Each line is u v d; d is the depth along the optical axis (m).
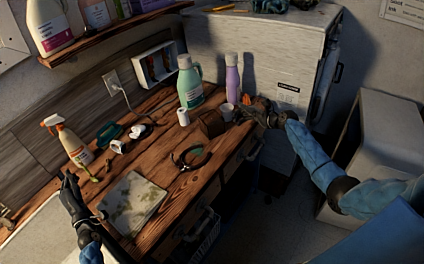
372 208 0.274
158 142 0.838
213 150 0.781
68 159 0.803
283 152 1.198
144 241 0.539
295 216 1.414
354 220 1.121
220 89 1.089
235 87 0.907
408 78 1.053
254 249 1.274
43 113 0.650
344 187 0.391
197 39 1.037
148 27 0.937
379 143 0.749
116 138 0.877
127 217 0.591
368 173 0.847
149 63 0.967
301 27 0.698
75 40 0.590
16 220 0.593
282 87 0.926
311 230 1.316
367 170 0.840
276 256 1.220
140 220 0.583
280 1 0.850
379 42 1.057
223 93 1.058
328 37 0.683
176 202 0.632
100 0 0.560
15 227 0.570
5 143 0.541
